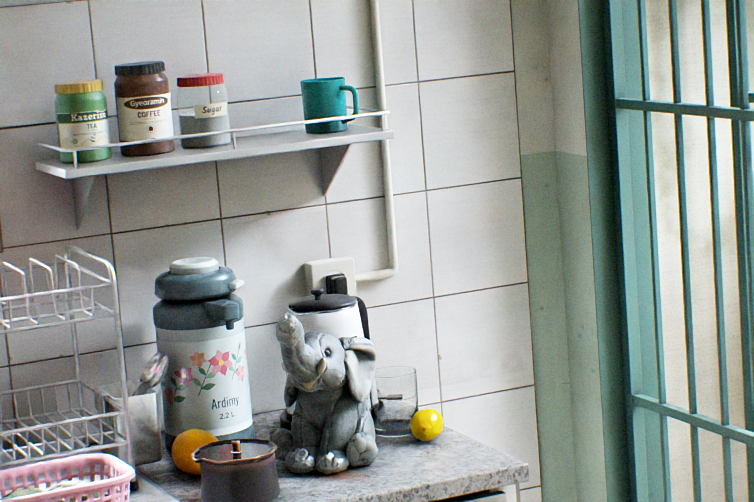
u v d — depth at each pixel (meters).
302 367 3.013
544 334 3.720
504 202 3.640
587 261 3.627
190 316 3.186
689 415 3.471
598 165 3.582
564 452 3.769
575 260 3.668
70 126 3.161
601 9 3.545
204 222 3.400
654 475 3.714
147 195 3.351
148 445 3.128
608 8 3.527
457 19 3.555
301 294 3.492
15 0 3.226
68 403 3.337
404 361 3.593
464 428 3.662
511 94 3.619
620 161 3.571
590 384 3.681
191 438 3.093
